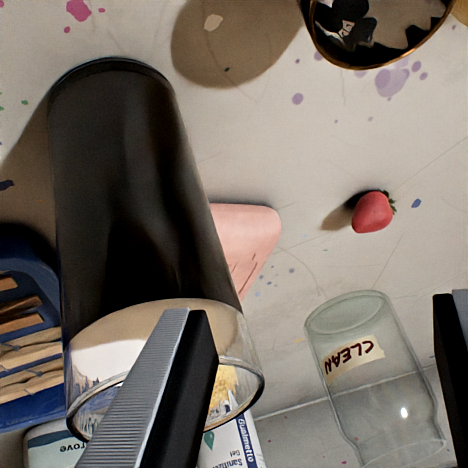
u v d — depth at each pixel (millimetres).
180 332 65
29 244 315
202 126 286
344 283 447
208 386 66
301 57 268
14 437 523
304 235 383
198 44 249
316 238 389
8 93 245
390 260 437
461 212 408
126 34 237
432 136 335
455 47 286
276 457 614
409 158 346
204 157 303
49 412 434
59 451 494
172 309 69
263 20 248
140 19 233
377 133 321
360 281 451
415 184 368
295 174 332
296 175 333
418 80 297
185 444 57
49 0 218
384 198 349
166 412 55
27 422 433
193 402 61
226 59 259
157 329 66
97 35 234
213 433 521
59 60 239
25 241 310
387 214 349
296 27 254
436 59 289
